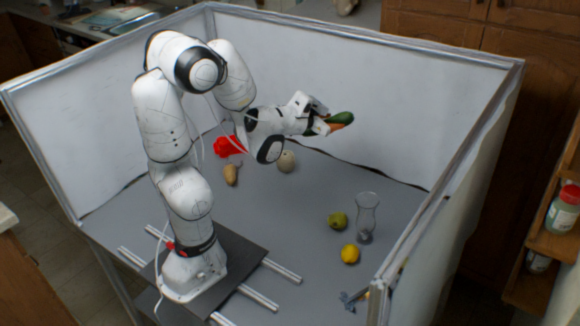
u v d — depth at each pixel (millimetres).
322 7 1901
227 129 1931
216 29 1734
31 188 2901
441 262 887
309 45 1500
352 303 1162
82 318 2068
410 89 1347
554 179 892
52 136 1345
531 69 1312
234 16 1635
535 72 1310
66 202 1430
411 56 1281
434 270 850
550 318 766
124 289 1757
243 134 1248
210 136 1895
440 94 1286
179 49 869
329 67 1491
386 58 1332
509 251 1743
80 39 2824
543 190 1504
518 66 1065
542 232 799
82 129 1412
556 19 1197
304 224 1434
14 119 1214
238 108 1059
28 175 3021
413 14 1450
